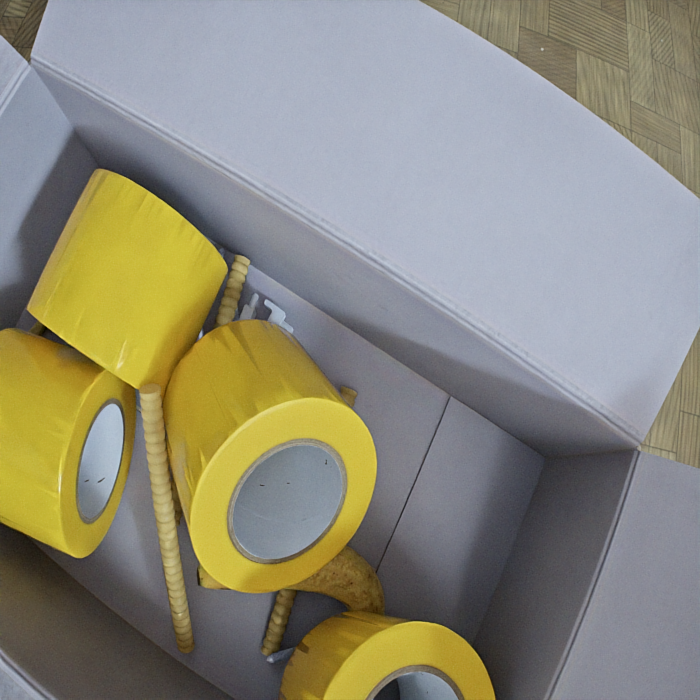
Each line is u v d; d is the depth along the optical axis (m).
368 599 0.385
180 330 0.346
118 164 0.417
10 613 0.285
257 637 0.406
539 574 0.360
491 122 0.279
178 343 0.349
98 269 0.305
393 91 0.284
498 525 0.434
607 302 0.287
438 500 0.434
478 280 0.296
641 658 0.245
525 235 0.288
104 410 0.382
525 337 0.298
